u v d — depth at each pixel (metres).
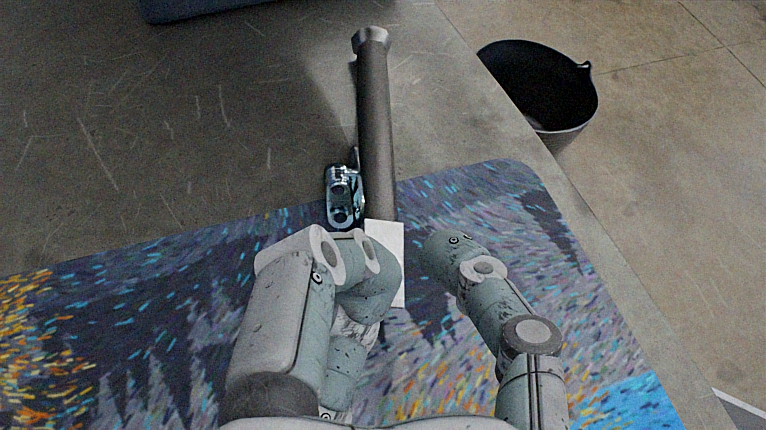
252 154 0.297
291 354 0.106
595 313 0.262
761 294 1.302
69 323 0.233
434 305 0.257
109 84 0.316
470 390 0.236
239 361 0.108
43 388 0.216
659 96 1.681
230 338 0.238
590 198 1.416
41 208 0.265
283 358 0.104
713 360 1.189
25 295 0.238
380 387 0.233
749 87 1.777
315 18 0.366
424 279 0.264
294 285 0.123
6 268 0.245
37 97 0.306
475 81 0.346
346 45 0.353
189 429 0.215
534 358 0.147
